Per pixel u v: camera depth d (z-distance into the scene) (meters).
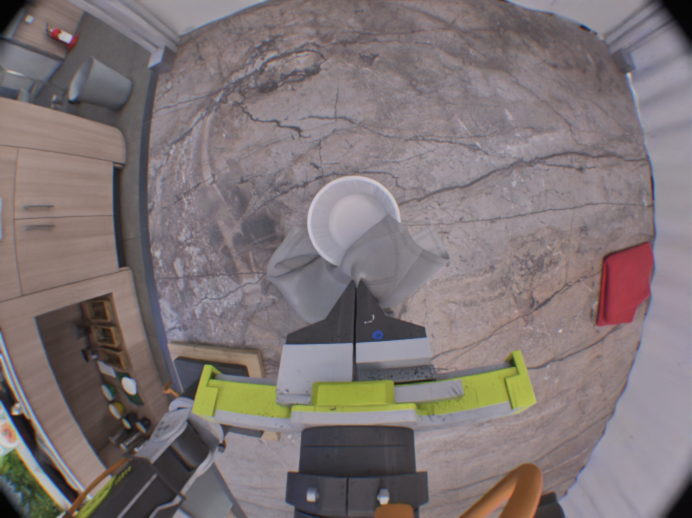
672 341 0.188
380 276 0.188
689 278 0.163
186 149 0.324
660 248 0.233
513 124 0.270
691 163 0.126
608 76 0.217
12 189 0.403
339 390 0.098
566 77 0.239
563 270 0.289
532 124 0.266
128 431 1.123
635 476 0.158
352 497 0.061
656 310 0.245
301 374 0.117
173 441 0.205
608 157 0.250
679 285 0.186
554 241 0.286
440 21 0.255
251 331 0.351
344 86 0.289
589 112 0.243
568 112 0.251
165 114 0.319
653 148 0.208
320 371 0.118
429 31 0.261
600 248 0.275
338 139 0.301
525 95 0.259
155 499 0.136
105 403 1.115
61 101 0.889
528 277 0.298
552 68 0.241
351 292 0.167
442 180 0.295
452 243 0.305
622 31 0.139
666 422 0.145
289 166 0.313
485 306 0.311
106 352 1.107
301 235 0.308
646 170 0.234
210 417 0.113
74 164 0.739
